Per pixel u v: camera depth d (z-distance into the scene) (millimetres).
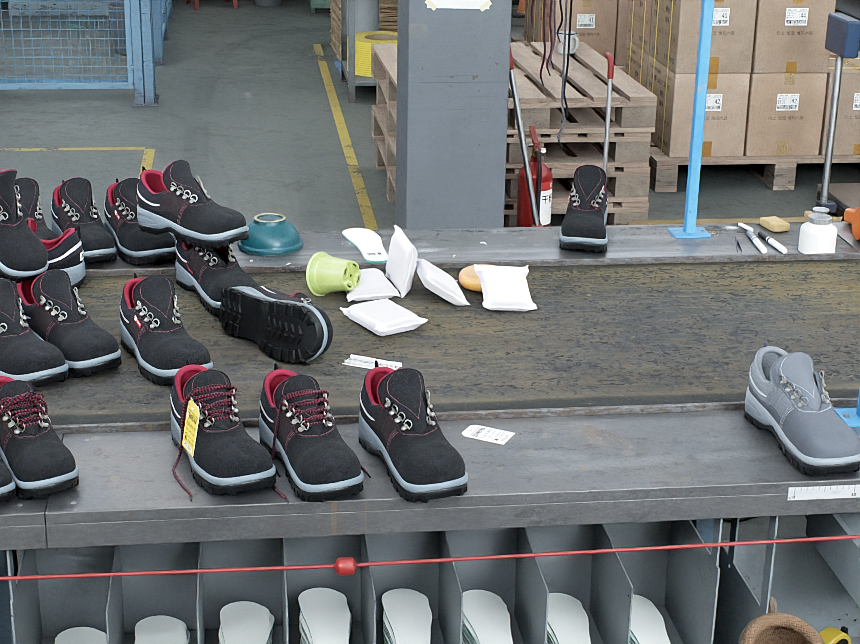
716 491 2406
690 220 3646
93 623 2662
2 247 2867
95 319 3042
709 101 6742
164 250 3333
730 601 2712
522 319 3090
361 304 3068
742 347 2967
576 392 2741
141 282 2794
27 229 2916
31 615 2532
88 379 2753
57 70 9083
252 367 2822
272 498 2330
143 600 2658
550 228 3688
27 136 7540
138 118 7952
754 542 2424
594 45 8380
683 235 3638
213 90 8639
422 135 5195
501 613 2650
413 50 5089
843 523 2627
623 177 6084
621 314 3129
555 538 2721
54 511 2276
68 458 2317
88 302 3134
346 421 2596
